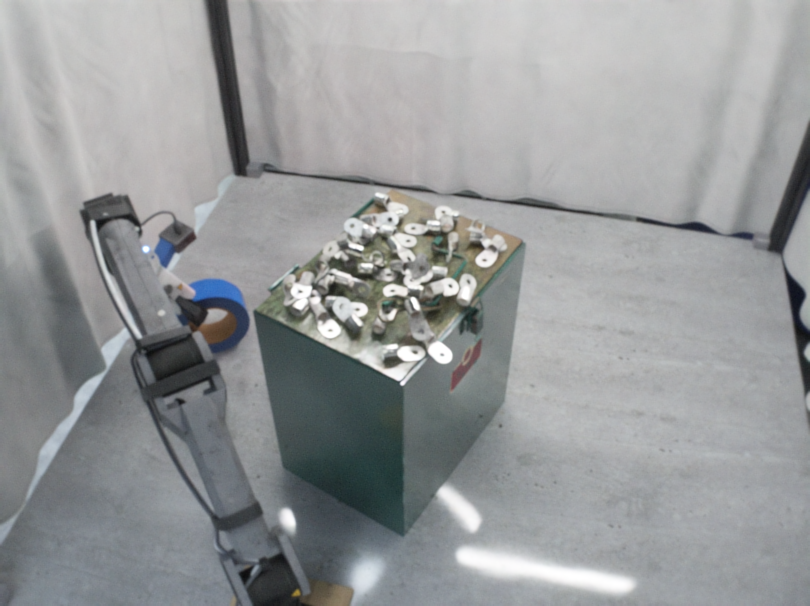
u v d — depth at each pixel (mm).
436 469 1131
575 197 1664
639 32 1384
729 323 1432
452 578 1081
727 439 1242
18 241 1090
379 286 1009
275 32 1559
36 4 1021
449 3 1425
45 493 1179
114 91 1268
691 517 1140
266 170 2196
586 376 1345
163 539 1125
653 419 1275
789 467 1198
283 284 990
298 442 1133
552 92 1524
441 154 1657
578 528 1134
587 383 1334
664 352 1382
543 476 1201
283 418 1113
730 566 1079
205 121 1603
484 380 1158
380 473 1049
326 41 1552
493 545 1117
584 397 1312
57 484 1192
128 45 1271
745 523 1129
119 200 1057
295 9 1511
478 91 1562
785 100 1402
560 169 1637
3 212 1042
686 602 1042
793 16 1279
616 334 1415
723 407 1290
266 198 1722
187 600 1056
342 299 963
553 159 1627
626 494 1174
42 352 1188
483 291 1005
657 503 1160
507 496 1176
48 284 1191
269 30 1560
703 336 1409
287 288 1000
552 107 1546
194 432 879
